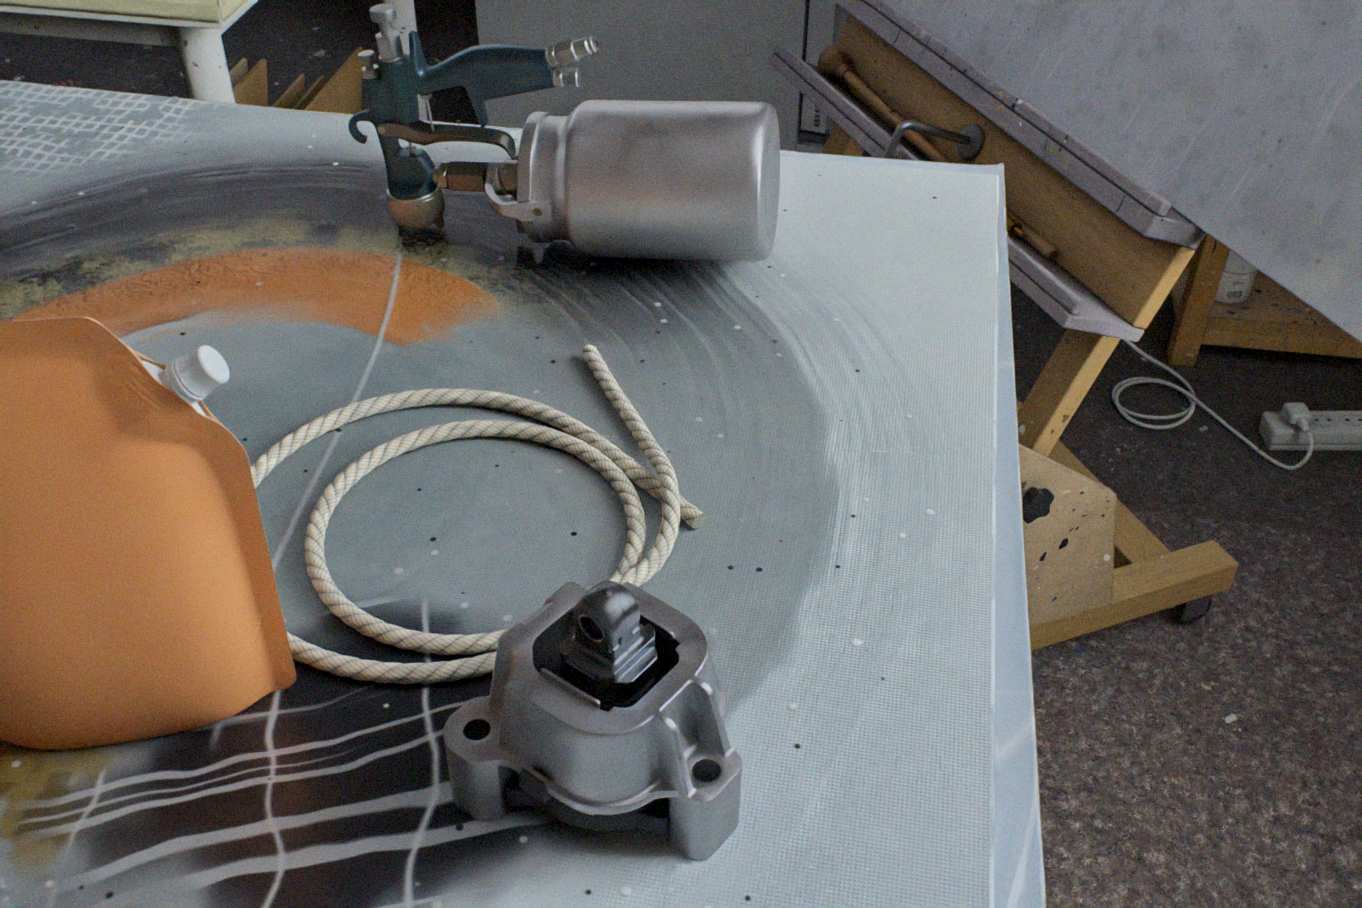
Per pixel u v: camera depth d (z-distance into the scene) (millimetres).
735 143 796
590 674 504
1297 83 1188
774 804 550
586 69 2544
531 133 831
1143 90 1331
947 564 660
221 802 548
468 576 650
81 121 1027
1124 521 1770
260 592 556
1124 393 2177
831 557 662
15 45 3212
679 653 520
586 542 670
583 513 686
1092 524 1535
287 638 575
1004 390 845
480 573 652
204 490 515
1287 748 1624
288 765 563
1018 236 1440
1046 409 1426
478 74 821
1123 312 1324
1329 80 1162
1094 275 1359
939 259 884
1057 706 1670
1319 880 1485
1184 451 2062
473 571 653
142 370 475
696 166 799
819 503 694
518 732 513
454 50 3224
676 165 801
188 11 1502
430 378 776
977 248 895
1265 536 1914
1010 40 1495
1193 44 1286
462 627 624
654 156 804
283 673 588
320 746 570
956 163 1549
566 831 538
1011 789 610
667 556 653
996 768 618
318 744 571
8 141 1000
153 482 501
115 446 489
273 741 572
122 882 520
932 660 611
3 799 549
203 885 519
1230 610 1801
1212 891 1473
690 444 730
